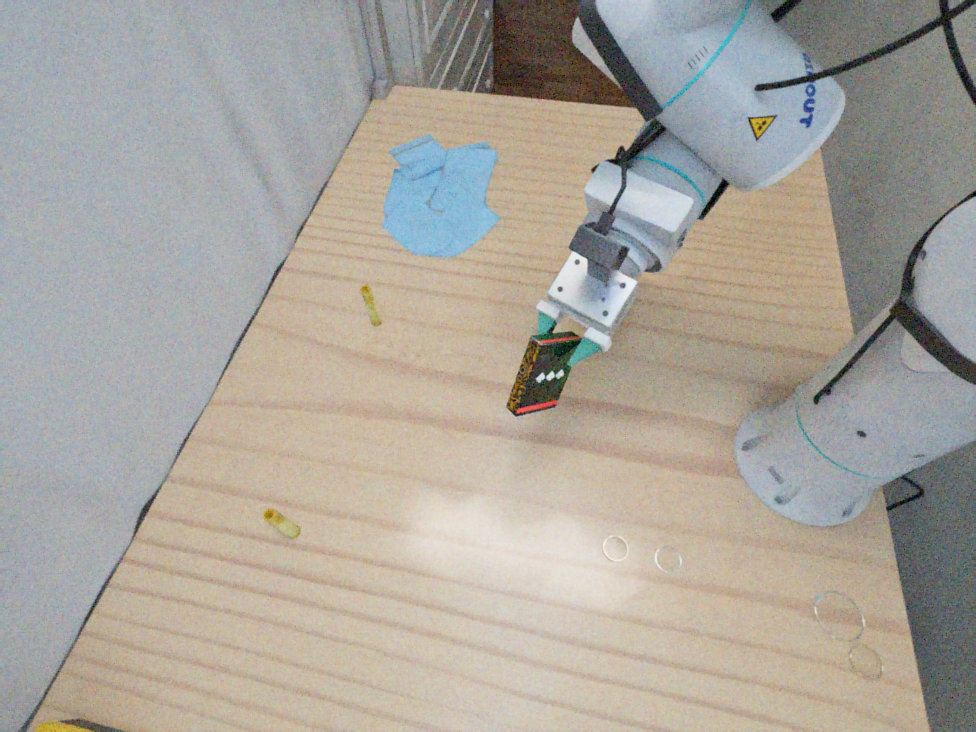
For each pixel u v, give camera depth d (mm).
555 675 534
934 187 914
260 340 764
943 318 358
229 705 529
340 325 774
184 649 557
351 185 936
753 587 572
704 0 346
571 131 999
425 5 1343
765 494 613
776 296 779
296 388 720
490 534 609
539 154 966
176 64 567
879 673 527
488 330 762
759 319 758
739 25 369
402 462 659
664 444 662
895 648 539
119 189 528
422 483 644
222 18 624
